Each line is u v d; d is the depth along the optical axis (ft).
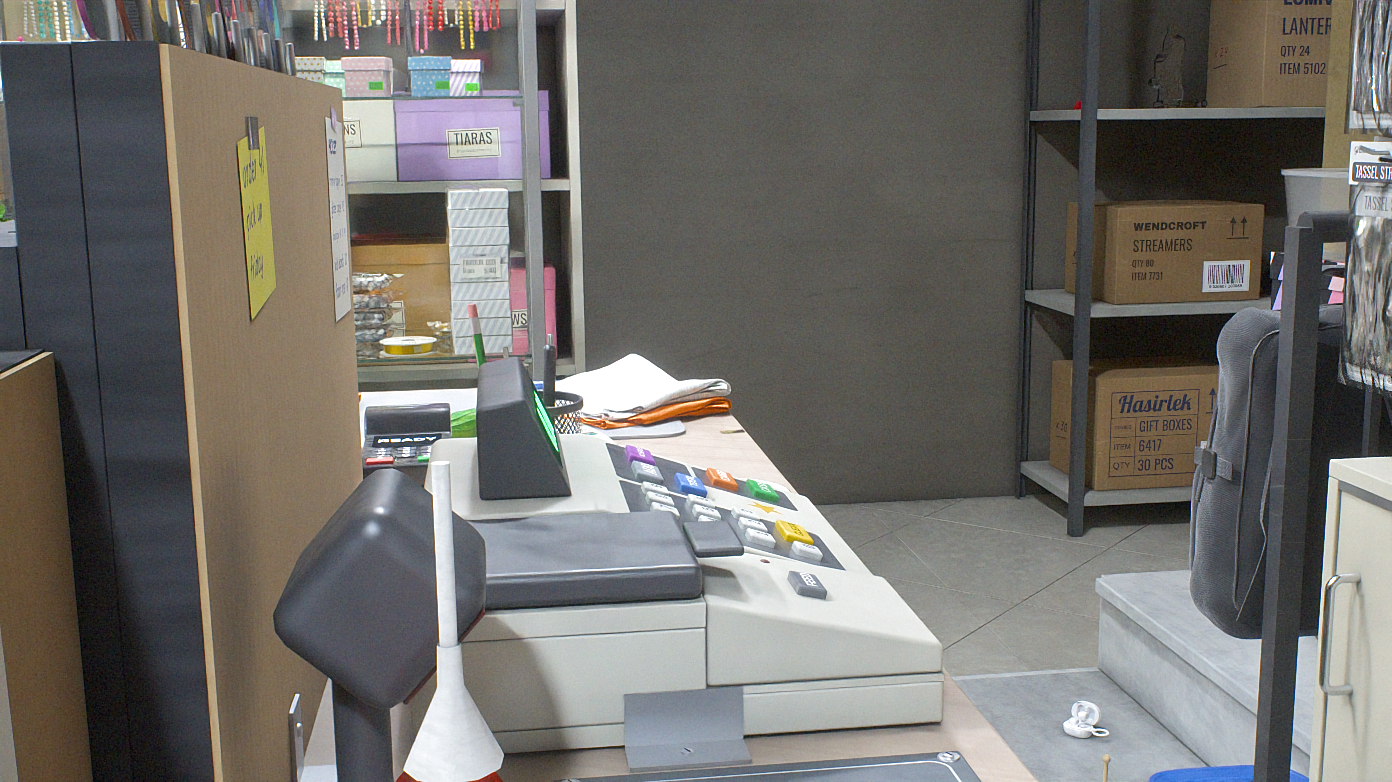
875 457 15.492
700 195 14.751
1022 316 15.293
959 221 15.176
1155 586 9.147
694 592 2.390
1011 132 15.090
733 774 2.305
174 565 1.671
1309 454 5.190
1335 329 5.400
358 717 1.858
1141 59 15.150
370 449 4.177
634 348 14.927
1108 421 14.237
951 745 2.420
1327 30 13.907
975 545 13.949
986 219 15.213
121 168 1.588
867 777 2.288
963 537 14.223
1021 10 14.885
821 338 15.185
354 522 1.731
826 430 15.365
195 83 1.716
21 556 1.469
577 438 3.350
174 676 1.693
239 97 2.013
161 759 1.708
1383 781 4.766
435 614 1.744
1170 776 6.655
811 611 2.477
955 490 15.683
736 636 2.408
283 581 2.248
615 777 2.299
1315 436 5.294
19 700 1.446
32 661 1.490
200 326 1.694
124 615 1.673
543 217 9.595
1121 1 15.014
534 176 6.964
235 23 2.559
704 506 2.990
